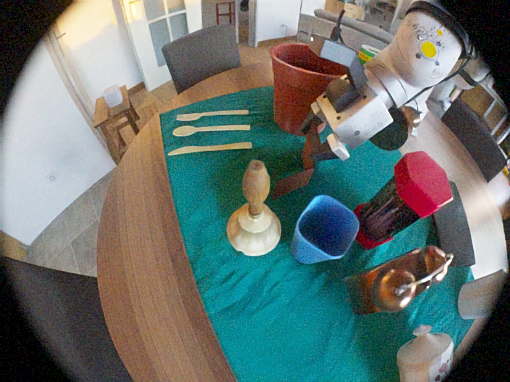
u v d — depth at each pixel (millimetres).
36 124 616
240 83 519
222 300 247
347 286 215
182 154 374
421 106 400
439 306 223
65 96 685
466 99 2437
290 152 383
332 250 236
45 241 938
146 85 1766
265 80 533
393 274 150
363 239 276
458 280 242
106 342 282
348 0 2325
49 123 689
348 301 246
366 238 269
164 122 426
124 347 194
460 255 259
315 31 1813
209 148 380
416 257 167
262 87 508
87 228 1035
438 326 203
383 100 204
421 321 215
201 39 588
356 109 211
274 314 239
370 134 235
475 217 317
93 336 262
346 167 370
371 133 234
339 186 347
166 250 280
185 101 471
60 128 770
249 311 241
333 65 345
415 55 124
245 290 256
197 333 221
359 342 212
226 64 742
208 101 467
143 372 178
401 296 135
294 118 365
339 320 232
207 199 326
